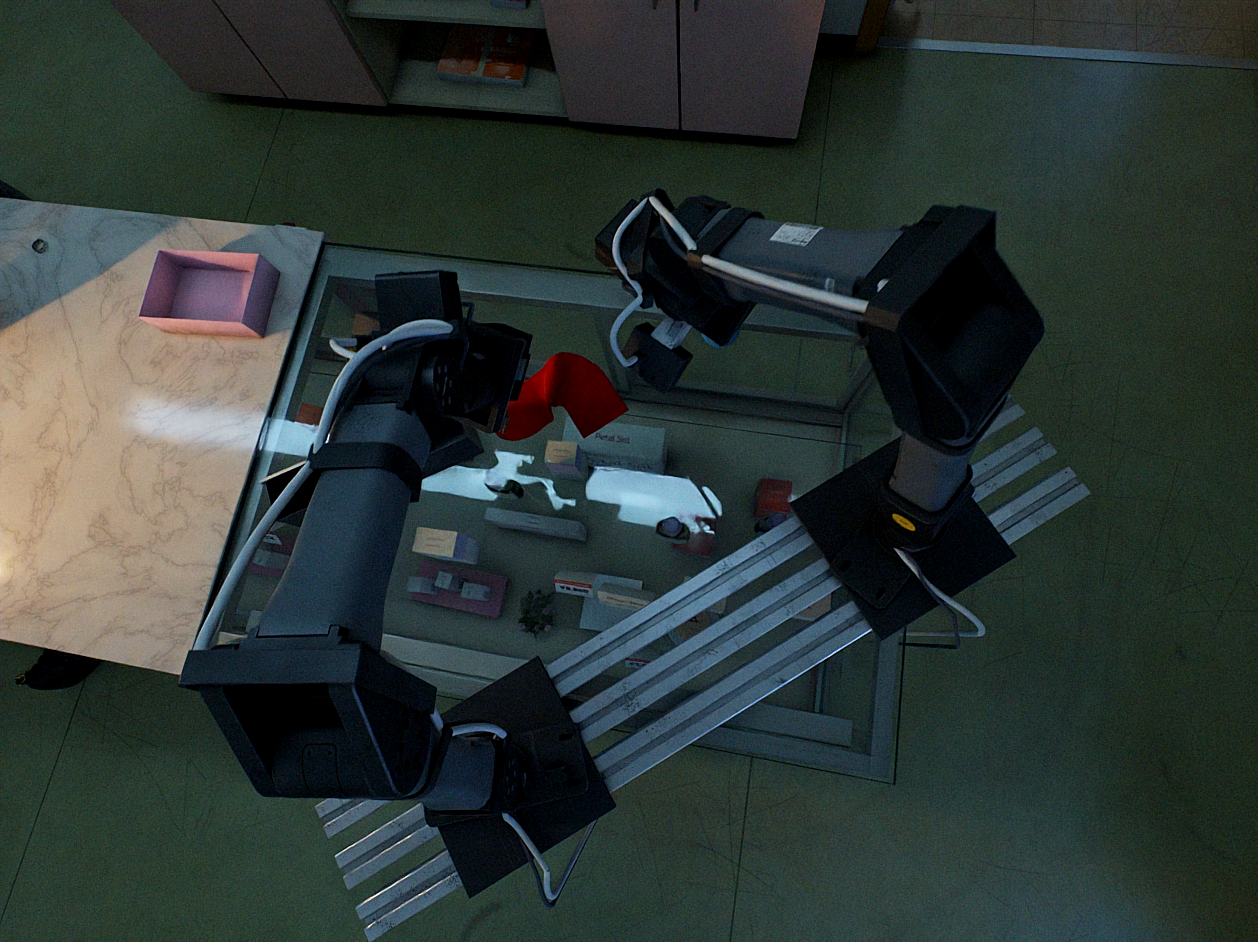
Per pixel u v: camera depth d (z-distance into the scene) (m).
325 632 0.357
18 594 0.894
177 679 1.778
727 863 1.557
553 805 0.728
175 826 1.684
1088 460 1.717
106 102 2.310
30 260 1.031
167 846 1.674
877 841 1.541
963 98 2.019
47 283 1.018
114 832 1.693
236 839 1.664
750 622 0.771
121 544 0.899
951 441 0.462
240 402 0.938
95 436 0.944
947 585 0.750
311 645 0.354
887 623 0.746
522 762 0.719
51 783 1.738
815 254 0.440
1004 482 0.779
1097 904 1.474
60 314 1.001
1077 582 1.645
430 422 0.495
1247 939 1.435
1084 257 1.858
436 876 0.732
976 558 0.755
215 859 1.656
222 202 2.160
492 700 0.761
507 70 2.035
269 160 2.186
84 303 1.003
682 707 0.748
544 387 0.885
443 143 2.143
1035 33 2.055
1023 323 0.408
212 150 2.217
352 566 0.387
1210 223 1.851
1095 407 1.750
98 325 0.991
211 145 2.223
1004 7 2.089
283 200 2.141
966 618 1.647
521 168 2.093
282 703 0.391
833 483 0.790
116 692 1.784
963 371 0.400
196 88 2.159
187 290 0.990
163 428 0.938
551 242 2.017
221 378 0.950
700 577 0.782
